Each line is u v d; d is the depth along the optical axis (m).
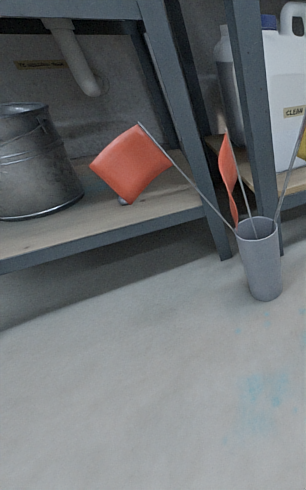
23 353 0.510
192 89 0.903
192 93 0.877
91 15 0.360
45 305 0.606
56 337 0.538
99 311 0.590
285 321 0.561
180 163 0.829
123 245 0.789
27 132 0.487
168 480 0.356
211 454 0.378
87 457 0.378
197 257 0.739
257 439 0.392
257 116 0.484
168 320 0.568
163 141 0.985
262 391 0.447
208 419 0.414
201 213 0.613
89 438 0.396
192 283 0.656
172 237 0.819
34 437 0.398
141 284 0.656
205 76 0.944
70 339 0.534
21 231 0.526
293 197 0.640
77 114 0.817
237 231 0.520
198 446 0.386
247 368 0.480
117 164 0.334
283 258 0.729
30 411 0.427
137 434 0.400
